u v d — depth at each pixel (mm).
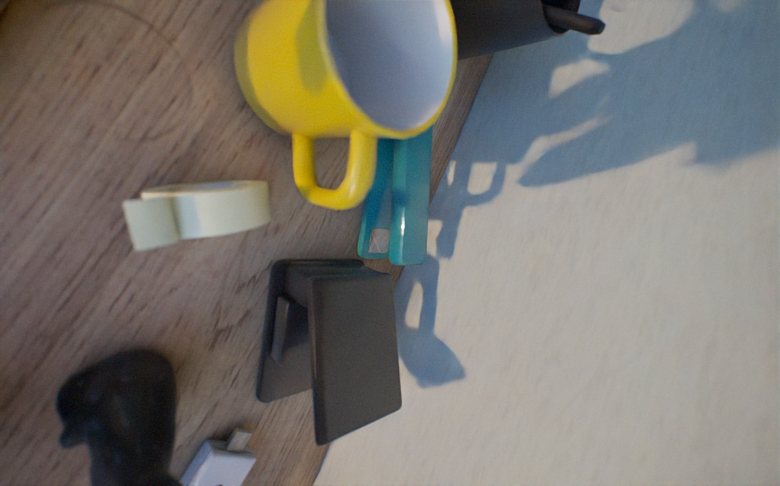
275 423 247
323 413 184
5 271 139
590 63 275
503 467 204
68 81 141
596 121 252
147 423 141
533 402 207
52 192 144
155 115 163
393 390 223
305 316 216
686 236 191
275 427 248
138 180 163
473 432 223
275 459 253
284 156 213
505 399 218
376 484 252
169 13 160
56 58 138
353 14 189
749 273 169
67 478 167
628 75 250
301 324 215
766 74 197
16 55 131
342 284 208
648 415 172
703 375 166
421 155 247
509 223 266
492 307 248
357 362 206
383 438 263
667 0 254
